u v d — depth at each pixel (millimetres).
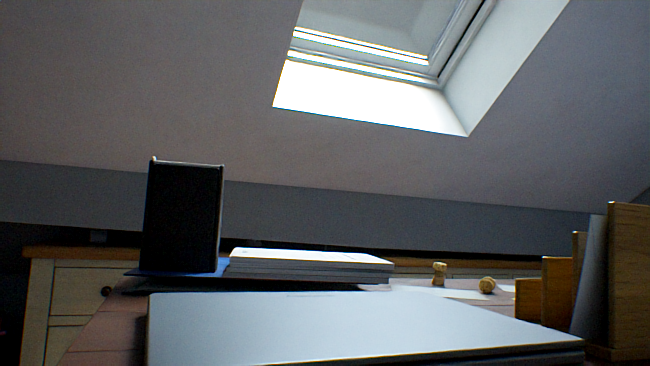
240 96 1467
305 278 521
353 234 1968
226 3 1214
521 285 431
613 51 1594
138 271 513
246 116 1538
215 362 225
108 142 1523
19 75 1273
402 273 2045
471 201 2215
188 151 1620
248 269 508
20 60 1238
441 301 457
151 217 529
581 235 374
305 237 1884
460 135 1810
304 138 1670
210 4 1208
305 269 522
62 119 1416
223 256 1726
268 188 1839
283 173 1805
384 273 538
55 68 1275
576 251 374
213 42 1298
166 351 237
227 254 1734
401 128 1717
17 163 1517
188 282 564
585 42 1539
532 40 1528
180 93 1417
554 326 400
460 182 2070
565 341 316
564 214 2451
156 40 1262
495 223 2267
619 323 338
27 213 1518
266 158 1719
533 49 1523
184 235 535
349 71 1865
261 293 440
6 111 1358
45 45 1217
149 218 530
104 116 1435
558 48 1539
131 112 1442
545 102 1743
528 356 298
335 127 1653
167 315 321
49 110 1382
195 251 535
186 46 1293
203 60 1339
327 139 1695
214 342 260
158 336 265
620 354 336
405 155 1849
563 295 406
